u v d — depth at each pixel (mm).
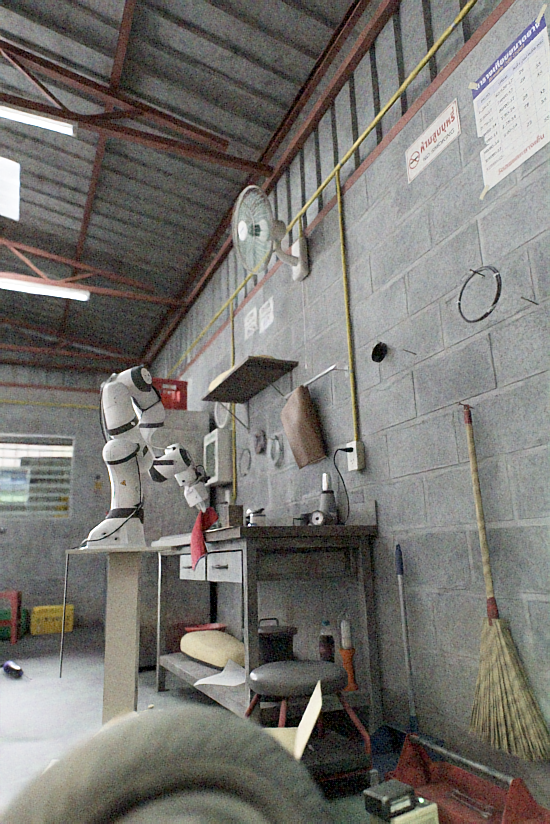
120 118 3354
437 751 1660
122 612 1952
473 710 1747
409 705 2007
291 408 2875
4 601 6248
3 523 6426
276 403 3363
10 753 2232
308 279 3092
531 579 1636
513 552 1700
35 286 4985
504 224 1825
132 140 3350
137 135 3330
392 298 2356
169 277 5405
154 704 2878
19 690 3348
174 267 5225
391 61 2601
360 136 2652
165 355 6445
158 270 5337
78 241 4986
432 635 1996
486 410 1837
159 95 3432
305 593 2866
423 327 2159
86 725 2561
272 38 3000
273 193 3791
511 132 1827
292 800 744
